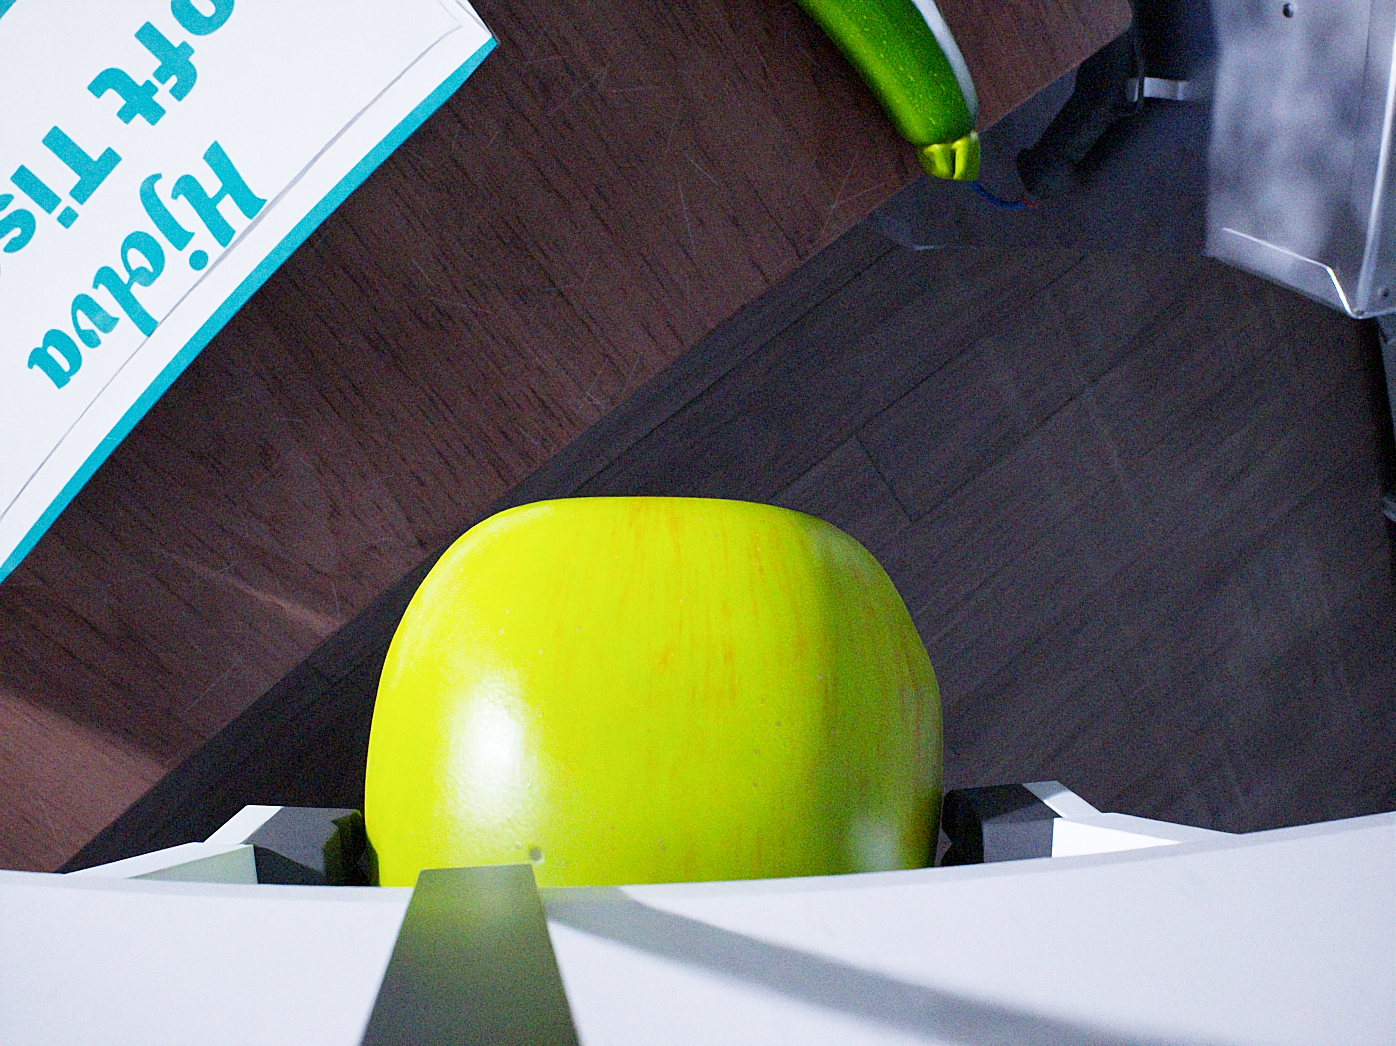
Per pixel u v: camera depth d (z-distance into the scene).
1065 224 0.566
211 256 0.256
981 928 0.066
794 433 1.307
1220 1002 0.053
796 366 1.261
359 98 0.250
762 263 0.388
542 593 0.107
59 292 0.245
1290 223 0.405
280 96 0.243
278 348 0.343
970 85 0.343
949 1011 0.055
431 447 0.380
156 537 0.359
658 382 1.212
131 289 0.252
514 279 0.360
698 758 0.100
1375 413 1.689
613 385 0.393
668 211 0.366
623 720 0.100
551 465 1.219
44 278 0.242
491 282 0.358
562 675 0.102
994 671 1.653
